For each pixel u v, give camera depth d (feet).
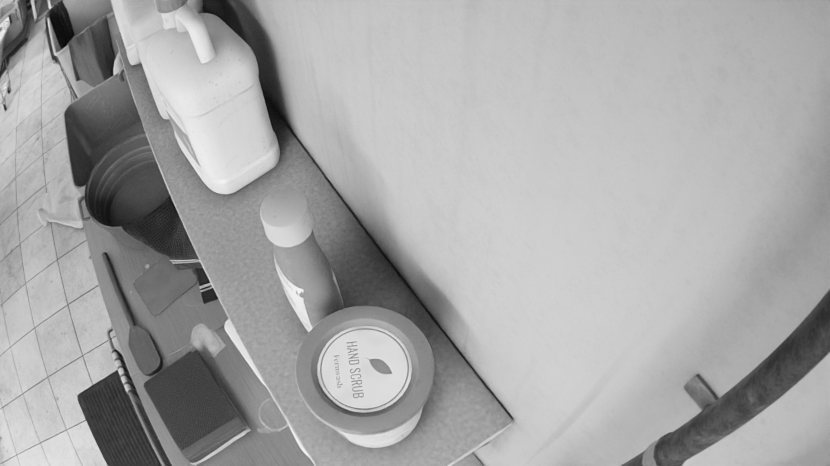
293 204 1.694
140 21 2.450
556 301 1.332
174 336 4.761
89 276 8.401
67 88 11.503
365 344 1.821
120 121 7.715
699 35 0.624
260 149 2.625
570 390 1.495
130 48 3.233
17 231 8.961
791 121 0.541
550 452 1.887
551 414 1.704
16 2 11.890
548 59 0.934
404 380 1.746
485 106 1.194
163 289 5.030
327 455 1.975
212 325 4.837
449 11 1.123
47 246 8.754
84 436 6.646
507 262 1.469
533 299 1.437
